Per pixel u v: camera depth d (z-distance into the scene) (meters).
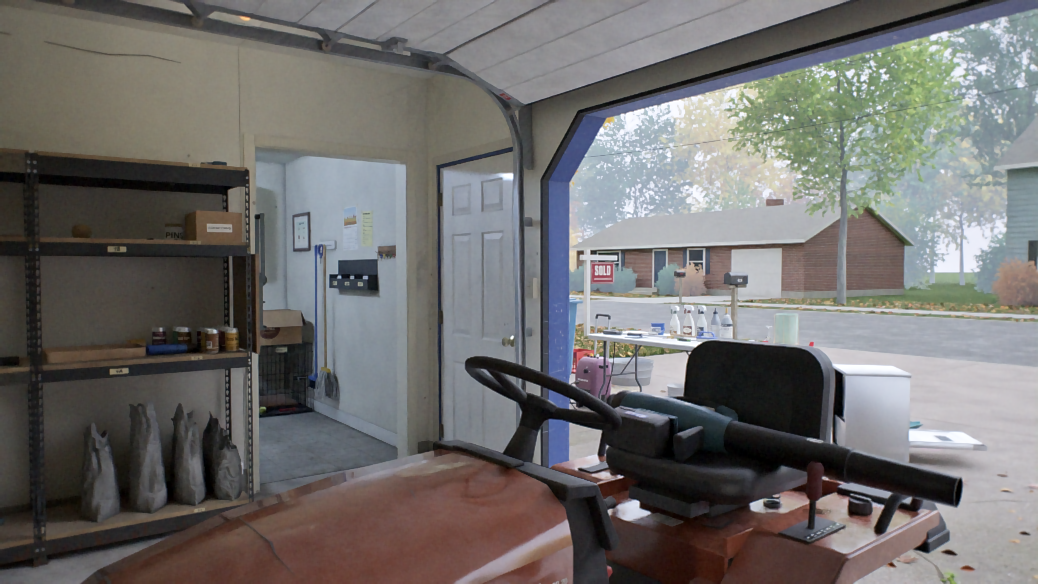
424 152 4.857
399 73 4.716
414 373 4.839
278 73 4.281
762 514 1.870
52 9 3.566
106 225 3.785
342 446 5.356
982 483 4.433
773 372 2.019
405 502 1.245
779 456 1.729
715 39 2.694
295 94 4.343
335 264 6.262
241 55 4.157
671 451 1.928
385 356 5.472
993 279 38.187
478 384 4.433
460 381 4.613
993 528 3.665
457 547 1.144
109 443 3.571
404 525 1.167
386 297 5.437
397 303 4.916
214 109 4.079
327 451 5.209
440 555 1.123
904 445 4.836
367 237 5.698
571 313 8.674
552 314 3.902
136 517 3.472
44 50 3.611
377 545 1.110
